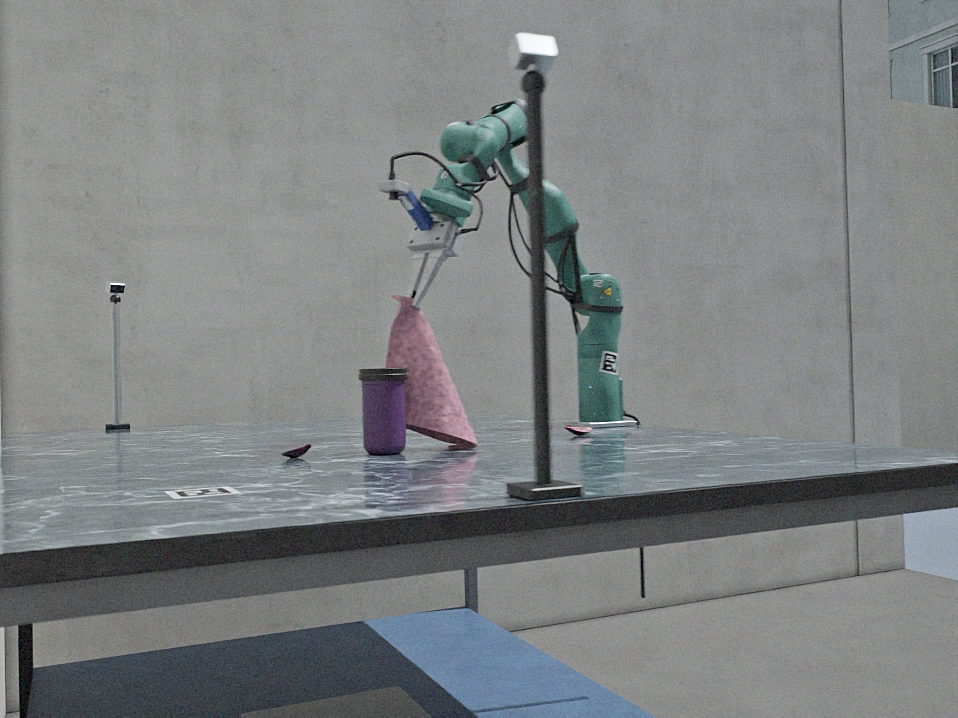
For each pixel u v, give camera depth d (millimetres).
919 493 1116
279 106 2983
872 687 2644
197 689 2111
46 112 2689
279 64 2986
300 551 784
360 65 3104
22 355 2646
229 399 2892
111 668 2279
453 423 1474
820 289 3967
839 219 4025
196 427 2334
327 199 3043
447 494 956
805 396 3915
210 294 2875
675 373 3628
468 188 1565
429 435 1553
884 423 4105
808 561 3899
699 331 3684
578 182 3459
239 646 2438
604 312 1967
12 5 2658
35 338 2662
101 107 2753
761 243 3832
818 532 3927
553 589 3370
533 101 928
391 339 1495
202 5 2887
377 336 3105
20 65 2663
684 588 3621
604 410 1964
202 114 2878
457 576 3208
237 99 2926
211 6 2898
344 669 2227
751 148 3822
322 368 3022
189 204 2855
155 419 2796
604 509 914
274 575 784
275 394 2954
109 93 2764
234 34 2927
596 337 1966
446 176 1560
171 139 2837
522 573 3317
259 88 2956
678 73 3671
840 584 3871
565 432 1827
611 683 2731
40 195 2677
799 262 3919
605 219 3507
